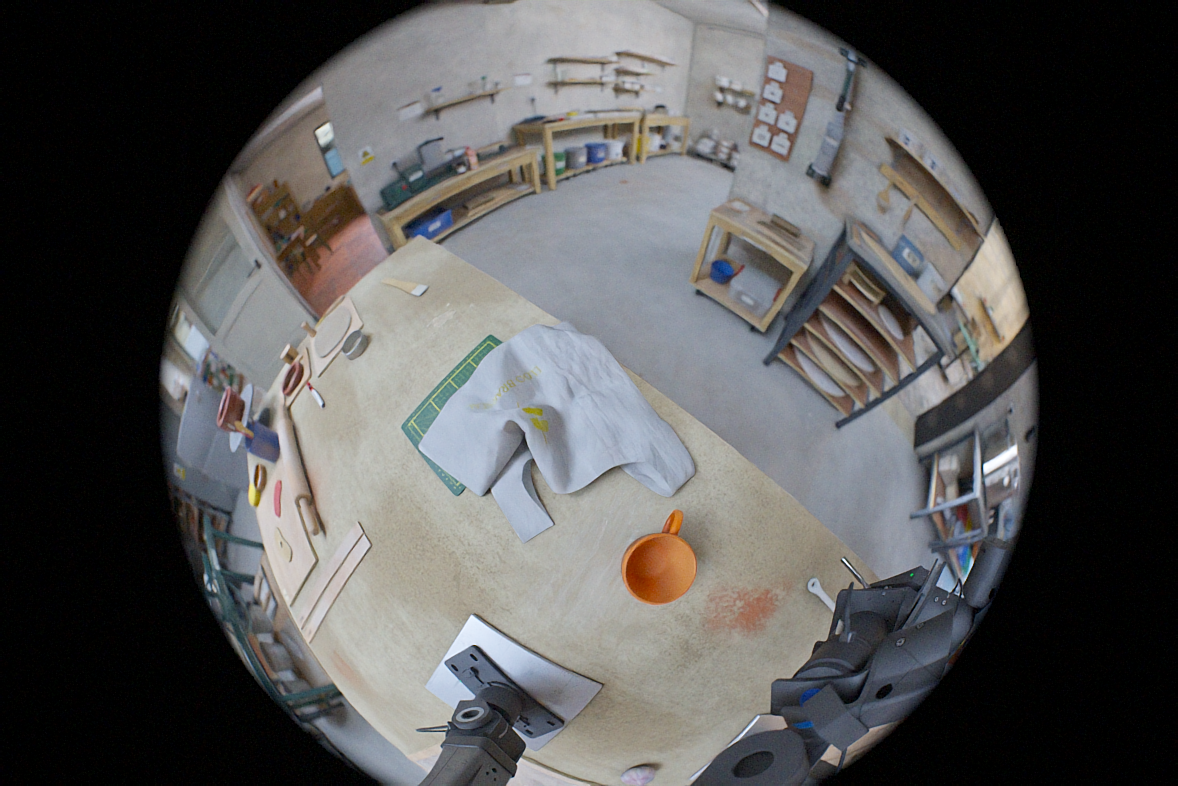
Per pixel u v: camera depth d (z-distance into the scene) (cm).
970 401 55.3
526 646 26.9
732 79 173.3
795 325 107.2
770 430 122.8
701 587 30.8
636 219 200.6
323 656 16.4
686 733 18.5
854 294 77.5
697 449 39.3
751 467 38.0
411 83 61.4
